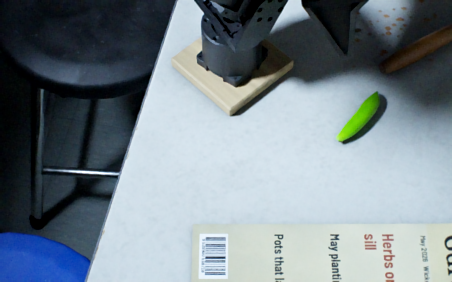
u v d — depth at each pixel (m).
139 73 1.430
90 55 1.437
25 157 1.892
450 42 1.086
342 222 0.969
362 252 0.946
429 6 1.113
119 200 0.985
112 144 1.905
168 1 1.489
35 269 1.256
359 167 1.002
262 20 0.967
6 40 1.464
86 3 1.489
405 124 1.029
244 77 1.040
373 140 1.019
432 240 0.952
